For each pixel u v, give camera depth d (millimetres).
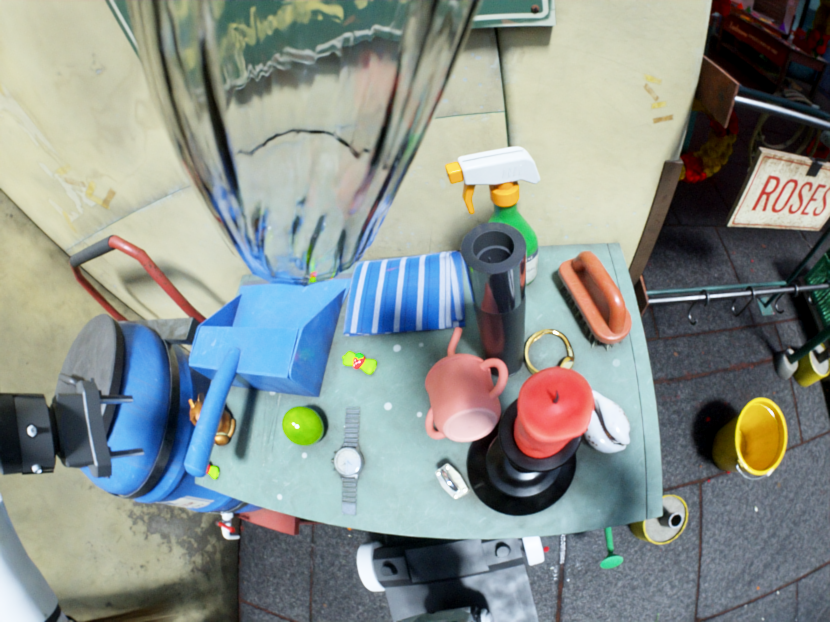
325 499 400
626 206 456
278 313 570
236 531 1119
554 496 339
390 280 555
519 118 359
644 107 313
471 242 272
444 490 386
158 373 509
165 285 529
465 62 302
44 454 159
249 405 492
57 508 394
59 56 180
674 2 190
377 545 989
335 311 533
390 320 518
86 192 408
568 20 243
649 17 215
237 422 480
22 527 269
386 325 515
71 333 582
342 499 396
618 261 501
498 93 333
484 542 858
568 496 351
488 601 773
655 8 204
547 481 313
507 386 441
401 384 470
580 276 456
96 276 676
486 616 659
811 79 2304
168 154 380
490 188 373
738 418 806
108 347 435
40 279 478
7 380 350
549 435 121
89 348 450
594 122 347
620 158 385
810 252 802
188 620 649
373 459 422
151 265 491
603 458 365
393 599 818
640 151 369
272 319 566
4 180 312
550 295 496
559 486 342
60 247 548
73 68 206
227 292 719
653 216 460
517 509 340
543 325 475
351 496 399
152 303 794
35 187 360
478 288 280
